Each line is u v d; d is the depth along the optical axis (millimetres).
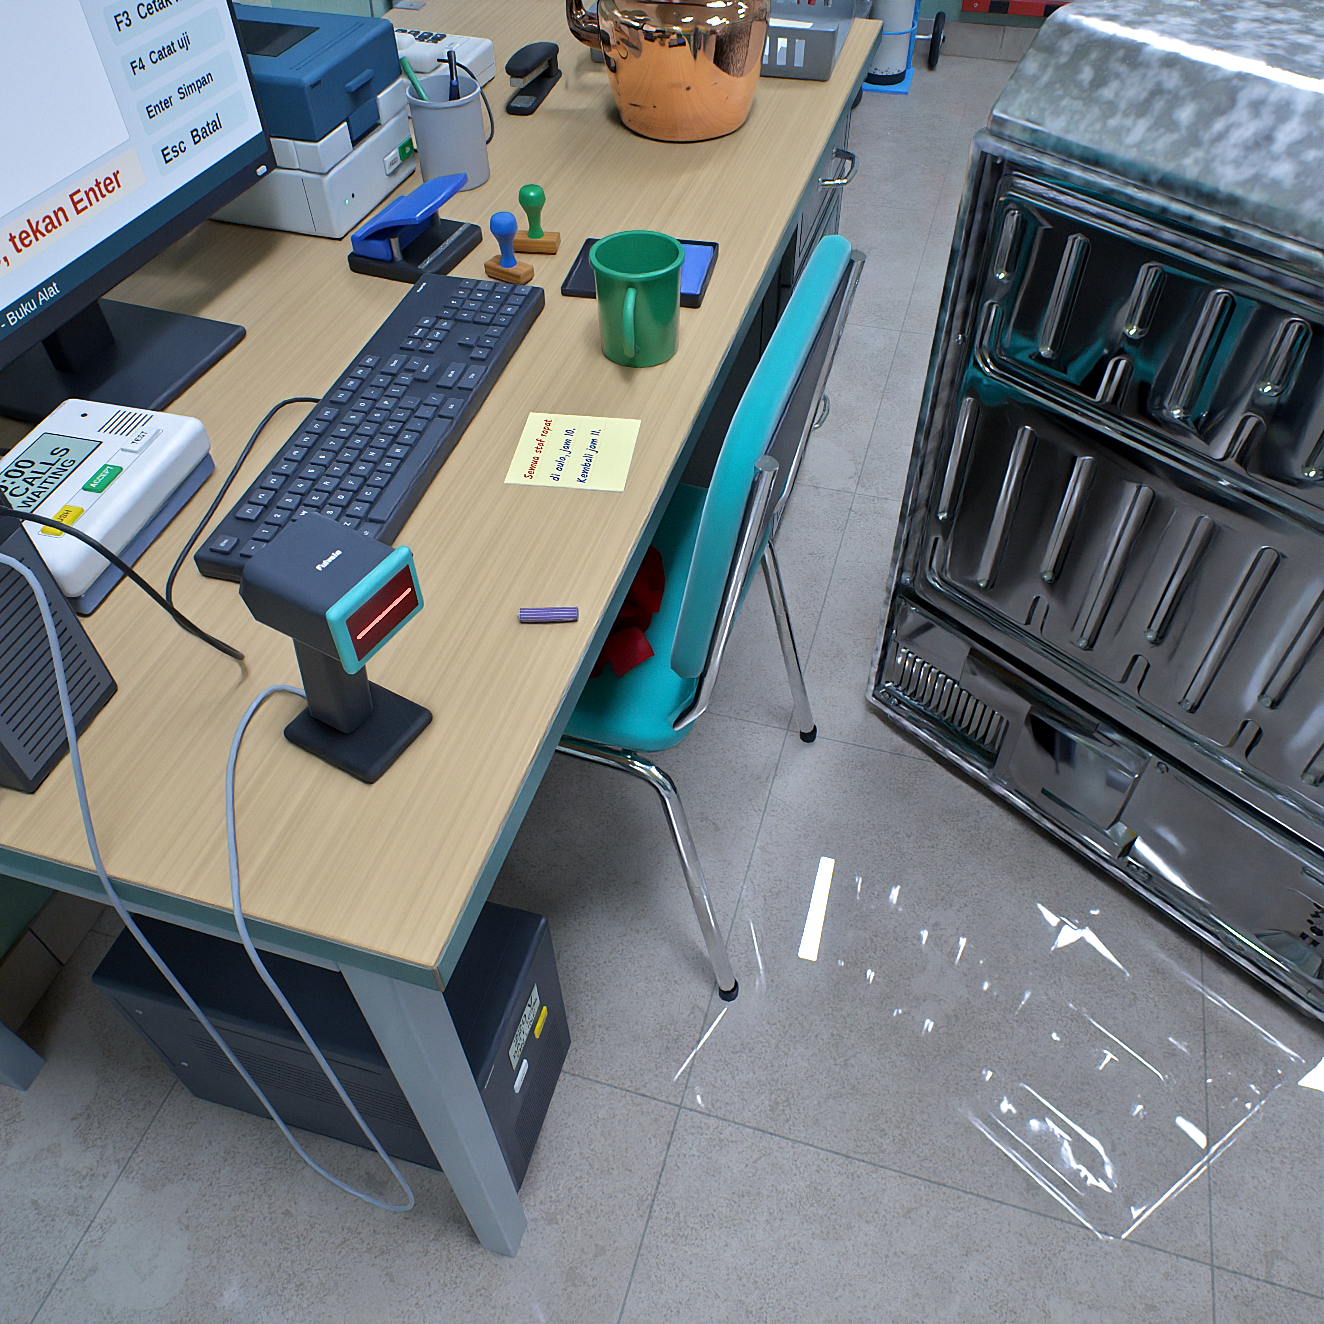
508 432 942
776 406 837
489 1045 1017
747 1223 1204
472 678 751
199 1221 1214
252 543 811
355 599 572
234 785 692
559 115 1403
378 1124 1160
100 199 893
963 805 1575
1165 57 936
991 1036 1343
